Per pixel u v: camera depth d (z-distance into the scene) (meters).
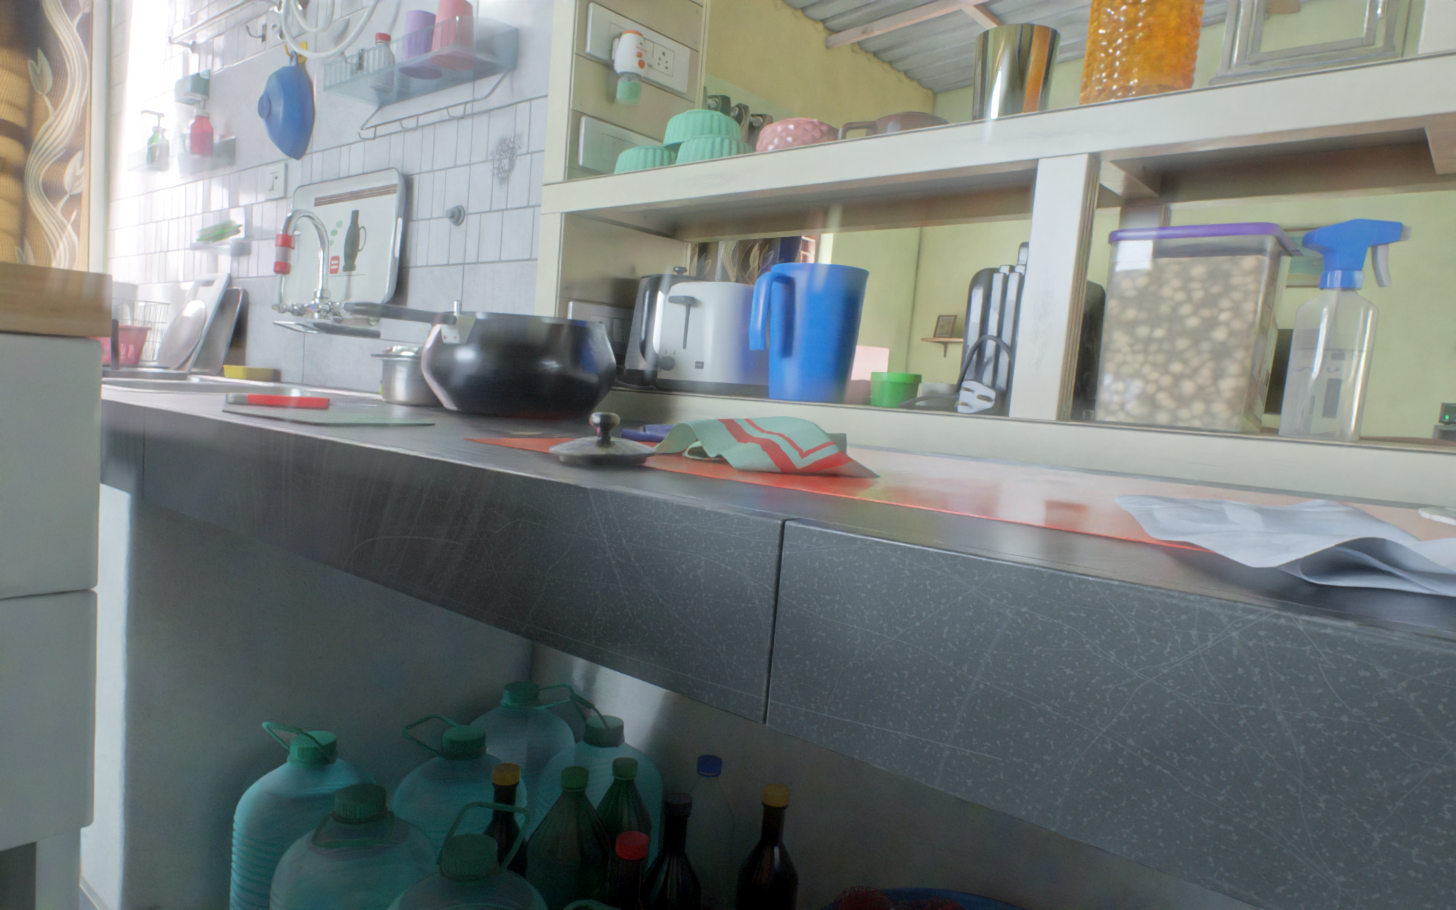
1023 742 0.336
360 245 1.856
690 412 1.240
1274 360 5.213
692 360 1.265
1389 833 0.265
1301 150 0.987
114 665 1.091
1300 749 0.279
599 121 1.423
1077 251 0.903
